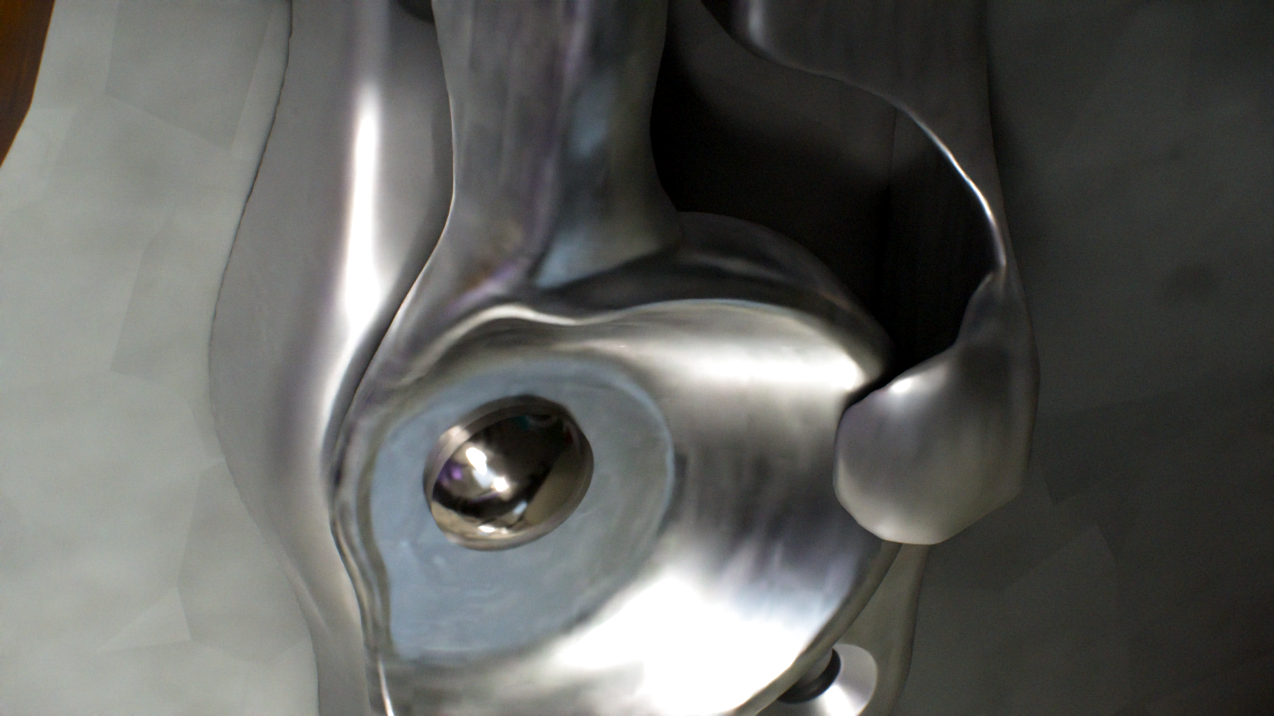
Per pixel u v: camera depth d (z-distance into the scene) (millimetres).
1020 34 184
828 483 176
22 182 164
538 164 157
